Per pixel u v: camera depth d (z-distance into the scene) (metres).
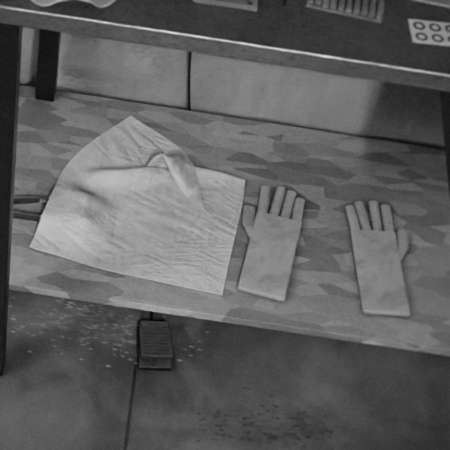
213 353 2.465
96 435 2.310
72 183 2.472
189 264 2.372
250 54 1.698
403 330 2.318
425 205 2.546
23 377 2.380
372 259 2.415
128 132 2.599
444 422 2.408
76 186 2.461
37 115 2.608
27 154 2.528
